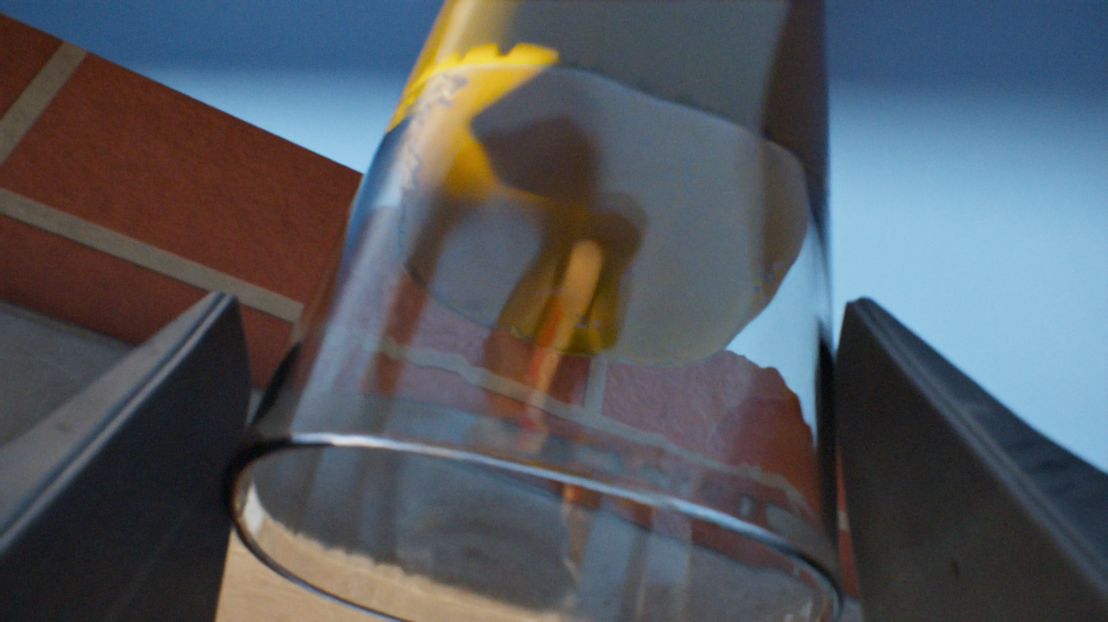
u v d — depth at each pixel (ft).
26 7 0.742
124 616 0.228
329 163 1.067
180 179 0.968
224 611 1.036
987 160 0.700
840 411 0.312
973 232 0.771
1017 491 0.204
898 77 0.648
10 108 0.919
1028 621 0.199
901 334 0.275
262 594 0.924
